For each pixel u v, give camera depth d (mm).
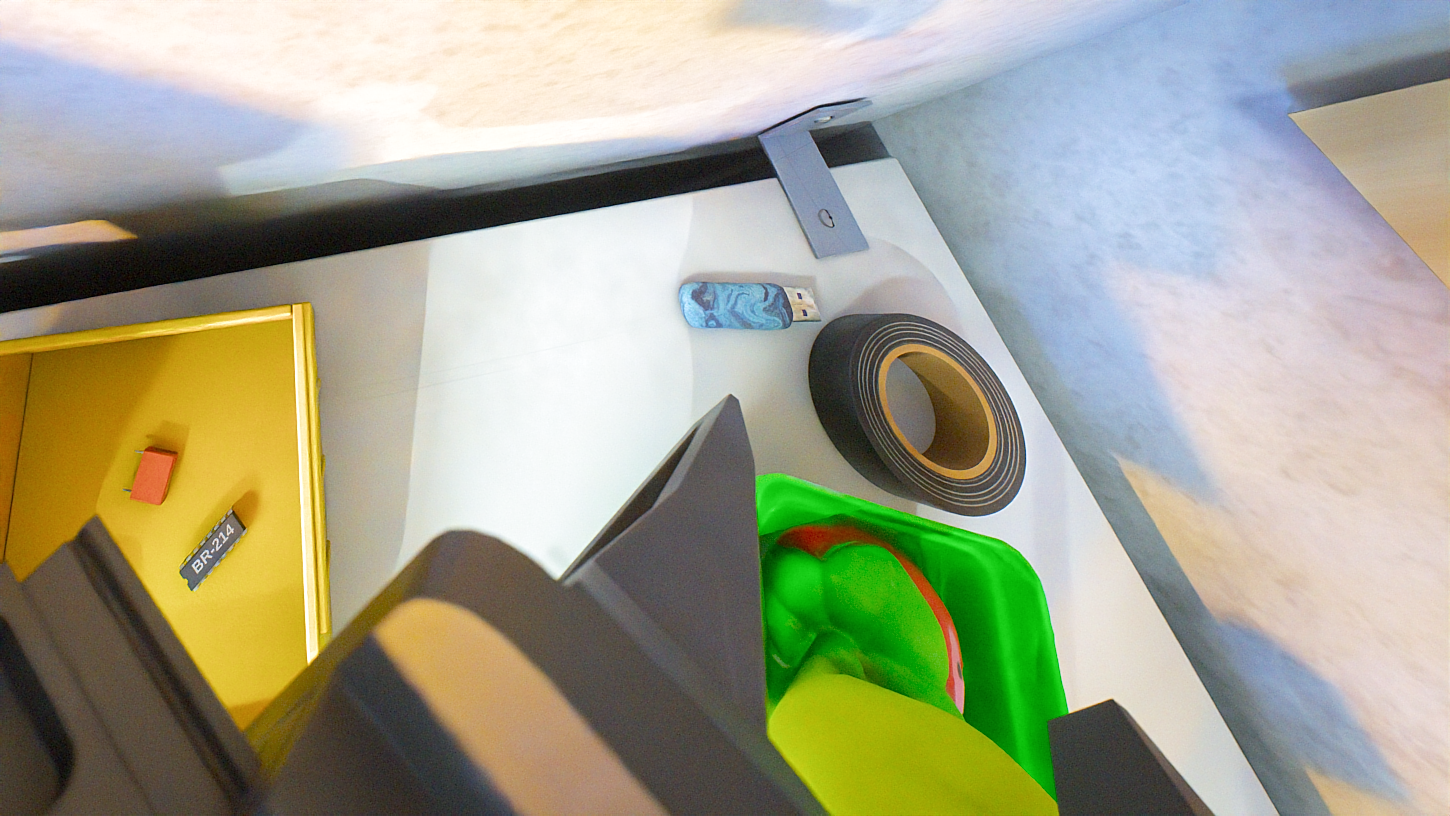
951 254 229
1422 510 146
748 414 198
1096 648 176
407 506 180
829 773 103
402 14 92
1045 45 193
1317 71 153
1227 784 164
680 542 59
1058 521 190
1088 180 202
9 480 172
